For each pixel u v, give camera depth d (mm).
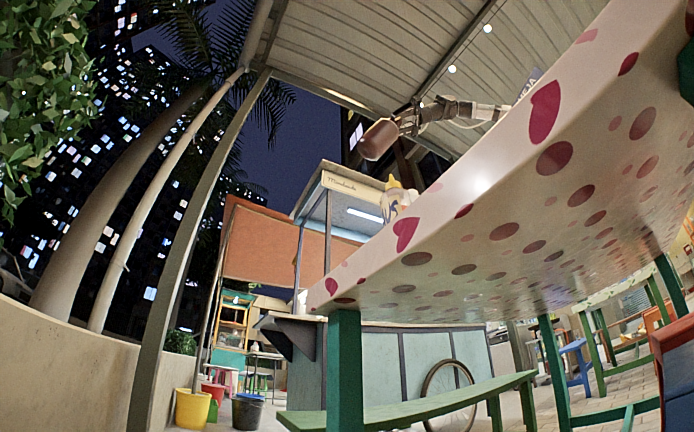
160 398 912
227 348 3797
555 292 485
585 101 101
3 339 97
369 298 375
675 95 66
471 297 409
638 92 79
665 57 52
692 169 112
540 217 198
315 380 1089
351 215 2376
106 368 368
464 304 449
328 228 1602
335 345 388
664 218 208
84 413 240
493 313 581
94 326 503
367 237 2640
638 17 54
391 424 440
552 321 2072
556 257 286
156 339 549
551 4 1157
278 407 2619
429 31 1582
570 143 124
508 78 1815
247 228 2977
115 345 427
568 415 505
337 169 1894
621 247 287
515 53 1598
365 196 1937
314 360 1156
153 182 887
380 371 1189
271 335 1517
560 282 409
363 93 2085
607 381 968
